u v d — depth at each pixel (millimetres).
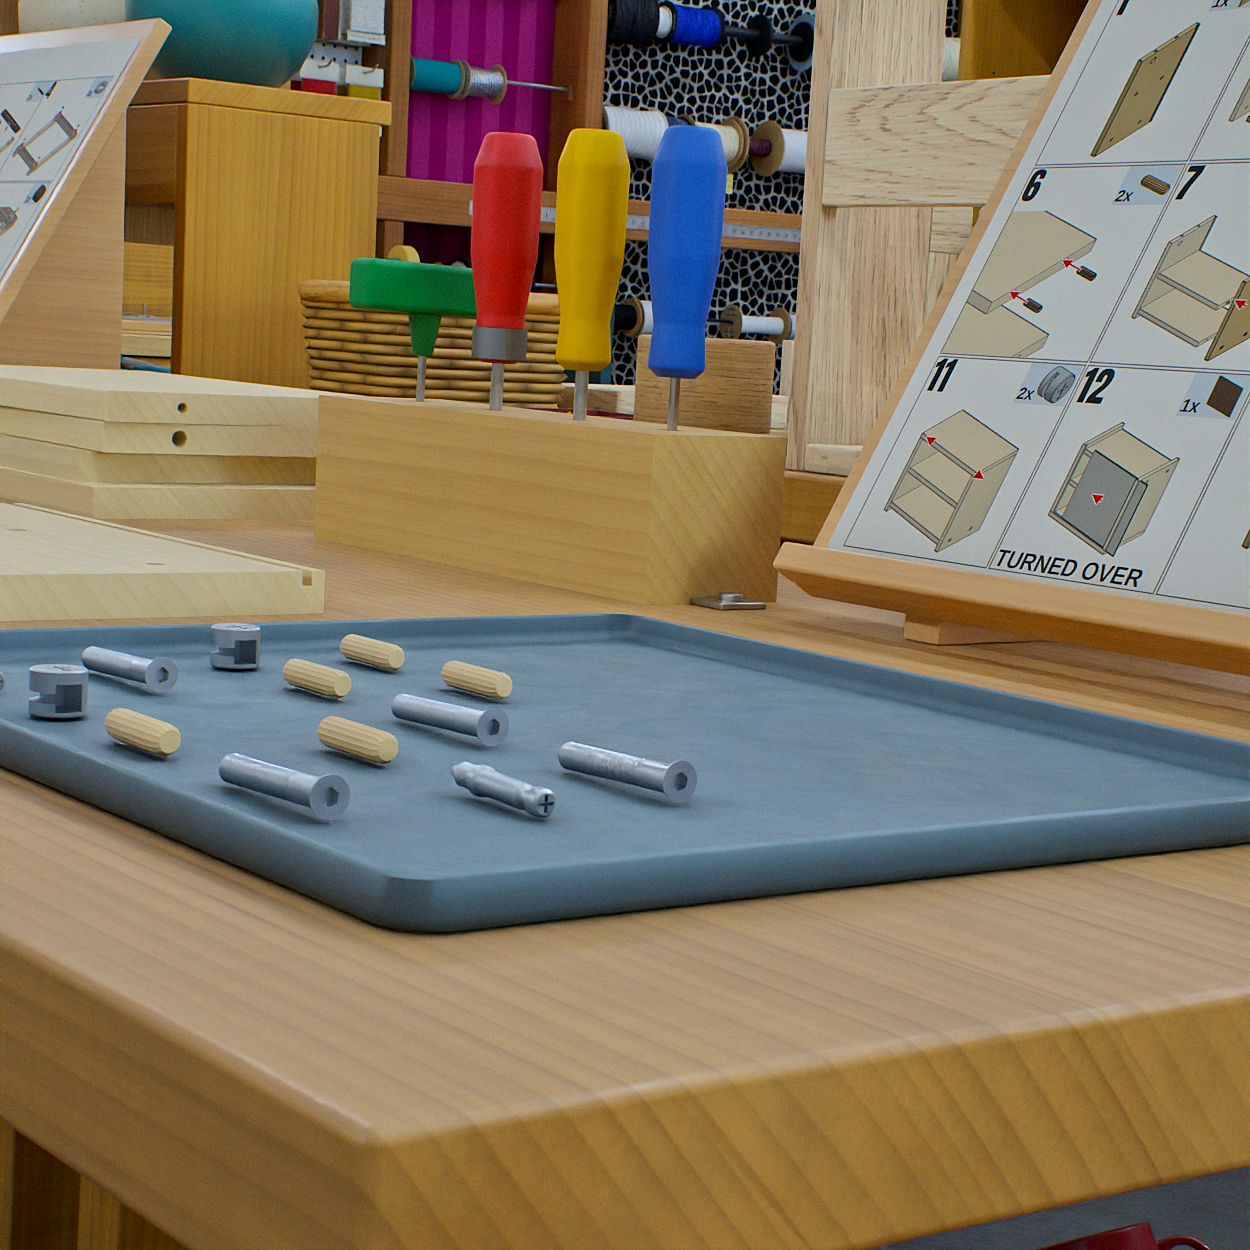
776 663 845
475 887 478
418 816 572
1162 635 846
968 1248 2795
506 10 5472
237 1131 393
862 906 521
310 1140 375
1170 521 886
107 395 1310
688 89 5780
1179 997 465
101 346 1858
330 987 437
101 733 657
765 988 452
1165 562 878
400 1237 368
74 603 901
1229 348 907
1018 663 930
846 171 1341
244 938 468
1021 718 755
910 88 1301
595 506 1076
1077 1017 449
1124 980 474
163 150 1929
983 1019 441
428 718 684
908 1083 425
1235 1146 477
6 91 1943
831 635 983
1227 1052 472
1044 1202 448
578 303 1125
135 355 4547
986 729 748
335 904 489
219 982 437
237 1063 395
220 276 1928
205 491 1334
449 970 453
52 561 937
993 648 971
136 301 4893
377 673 791
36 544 994
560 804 596
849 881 535
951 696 779
